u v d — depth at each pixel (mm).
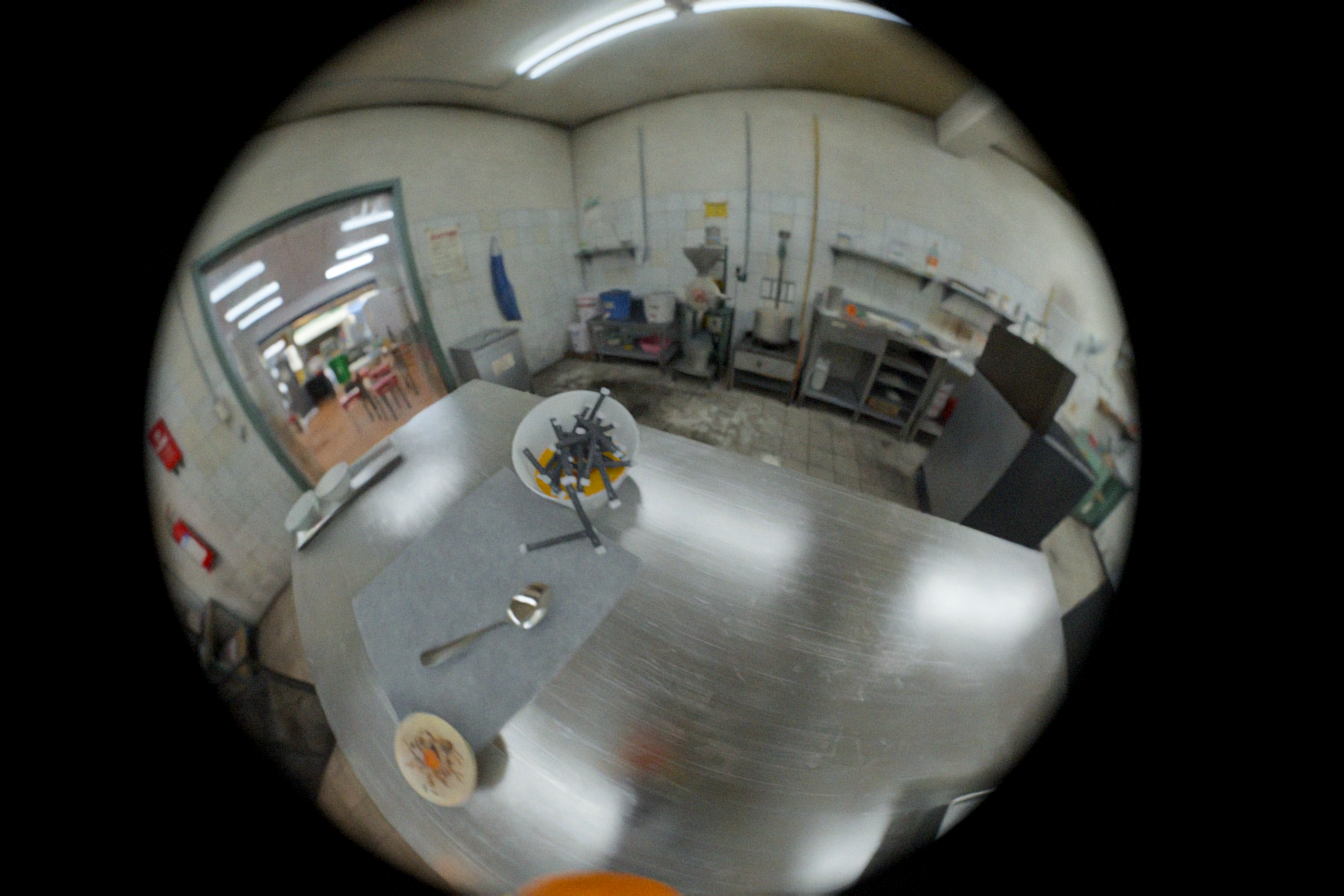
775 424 1850
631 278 2615
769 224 1648
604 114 1353
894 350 1628
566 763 127
